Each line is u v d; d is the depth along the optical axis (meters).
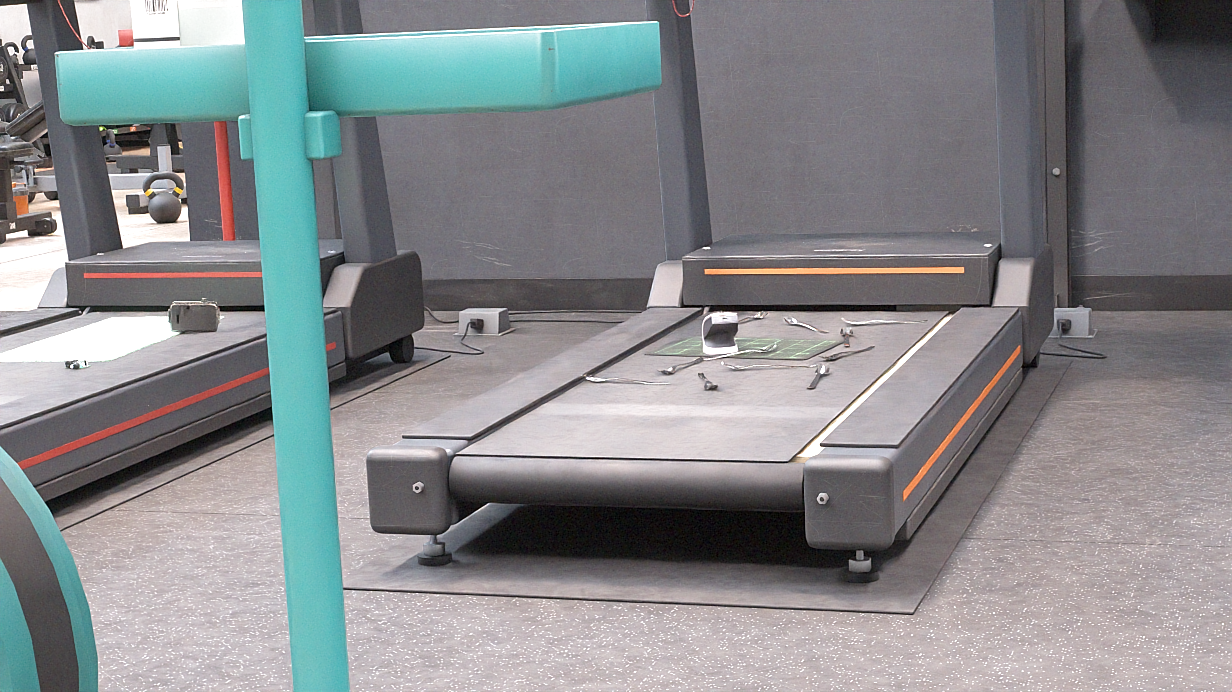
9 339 5.063
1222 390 4.788
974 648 3.019
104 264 5.450
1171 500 3.811
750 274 4.923
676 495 3.374
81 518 4.059
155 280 5.411
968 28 6.002
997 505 3.836
